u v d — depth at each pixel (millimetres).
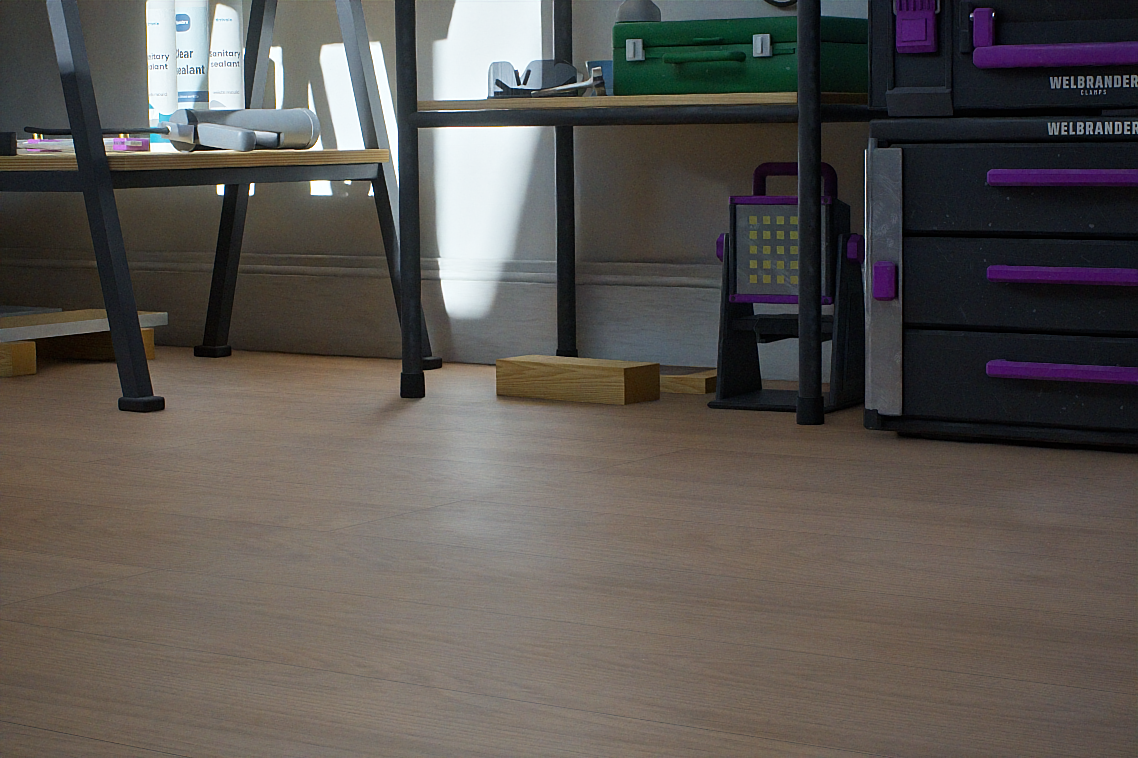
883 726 1259
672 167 3075
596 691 1347
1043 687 1341
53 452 2399
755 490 2087
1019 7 2286
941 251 2358
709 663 1414
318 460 2316
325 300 3408
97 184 2749
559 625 1529
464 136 3261
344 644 1480
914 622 1522
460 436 2484
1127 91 2237
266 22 3296
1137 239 2614
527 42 3186
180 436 2514
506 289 3223
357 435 2503
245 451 2388
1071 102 2270
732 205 2706
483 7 3222
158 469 2267
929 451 2321
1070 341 2290
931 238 2367
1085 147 2262
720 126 3028
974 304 2344
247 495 2097
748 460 2276
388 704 1323
